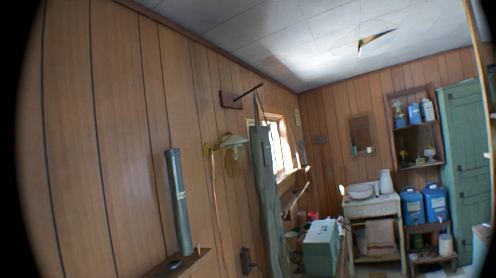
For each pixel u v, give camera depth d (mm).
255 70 1858
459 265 2157
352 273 2695
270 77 2210
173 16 964
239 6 1011
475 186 2088
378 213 2552
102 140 638
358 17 1339
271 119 2307
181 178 814
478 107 2053
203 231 1007
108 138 657
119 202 661
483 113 2030
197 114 1088
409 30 1680
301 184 2451
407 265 2586
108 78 680
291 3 1072
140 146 765
